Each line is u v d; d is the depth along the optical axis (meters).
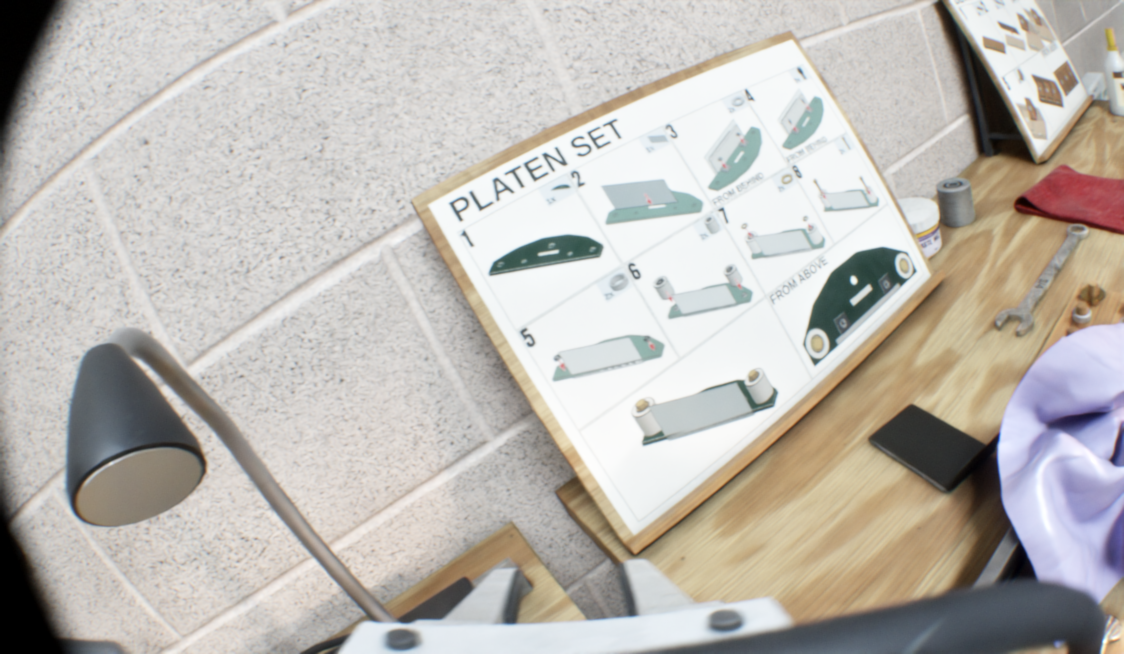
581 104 0.502
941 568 0.312
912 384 0.476
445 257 0.425
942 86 0.780
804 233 0.534
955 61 0.795
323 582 0.456
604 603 0.628
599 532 0.477
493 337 0.429
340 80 0.395
